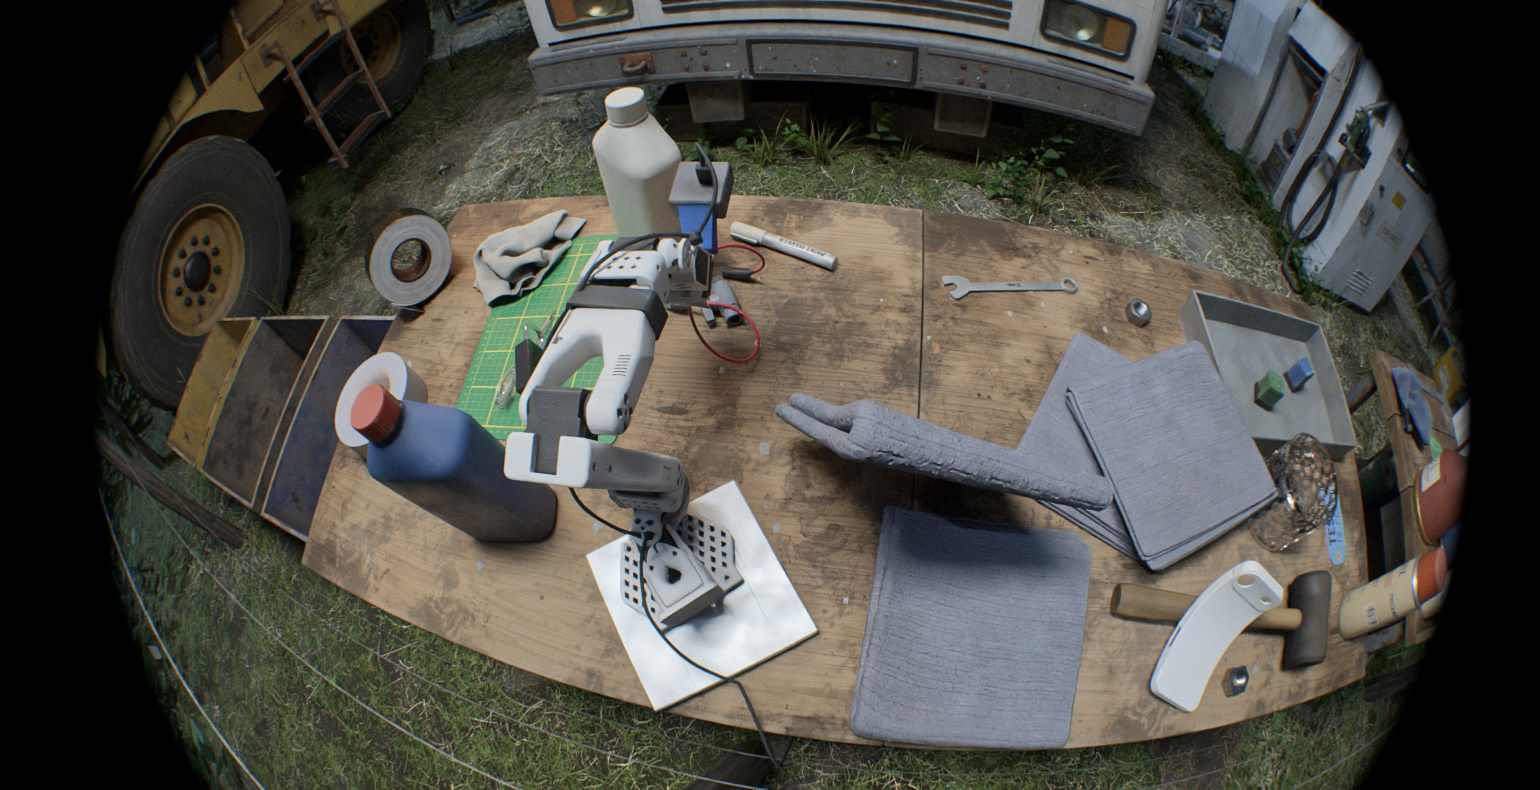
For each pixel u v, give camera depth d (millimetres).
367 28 2180
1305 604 353
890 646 422
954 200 1867
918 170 1947
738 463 529
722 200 390
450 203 2128
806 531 494
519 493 439
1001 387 548
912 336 583
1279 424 494
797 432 540
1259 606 347
